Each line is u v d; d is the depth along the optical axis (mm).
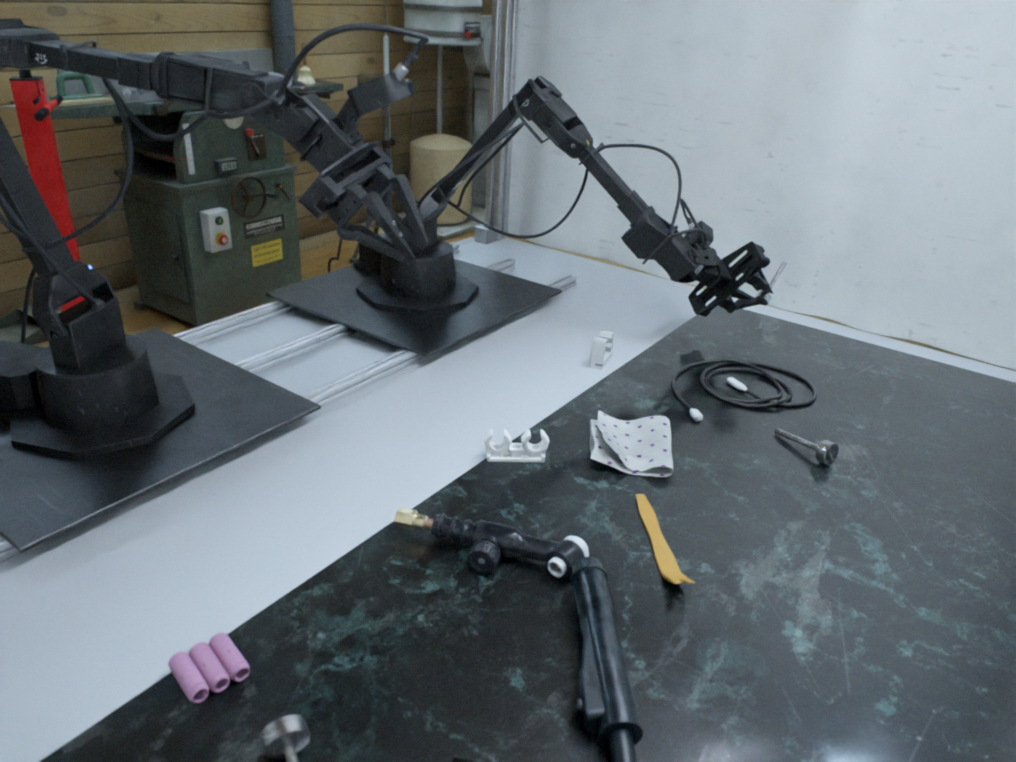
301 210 4079
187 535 809
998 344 1289
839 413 1117
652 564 803
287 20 3507
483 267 1537
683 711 639
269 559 782
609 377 1185
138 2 3077
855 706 652
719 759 600
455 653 683
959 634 732
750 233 1491
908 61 1236
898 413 1126
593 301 1473
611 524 859
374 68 4193
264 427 958
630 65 1510
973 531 879
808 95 1335
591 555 811
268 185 3048
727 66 1398
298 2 3677
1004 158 1205
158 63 742
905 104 1258
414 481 917
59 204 2078
